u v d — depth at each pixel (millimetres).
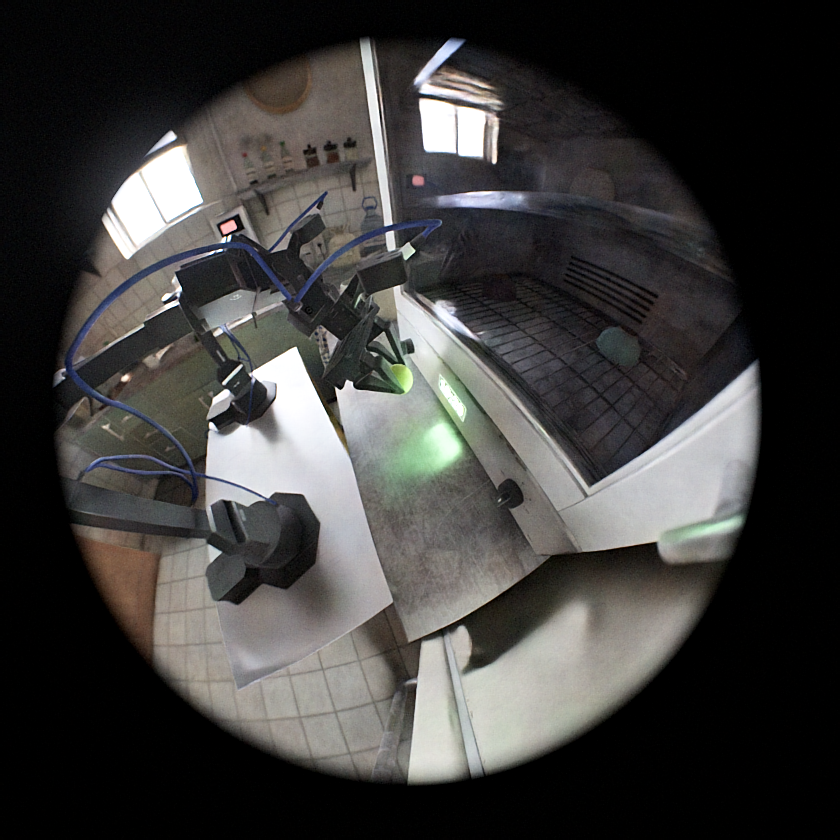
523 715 67
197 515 197
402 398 369
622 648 69
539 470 148
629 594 111
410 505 252
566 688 70
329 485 433
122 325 704
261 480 449
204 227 702
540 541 168
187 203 595
